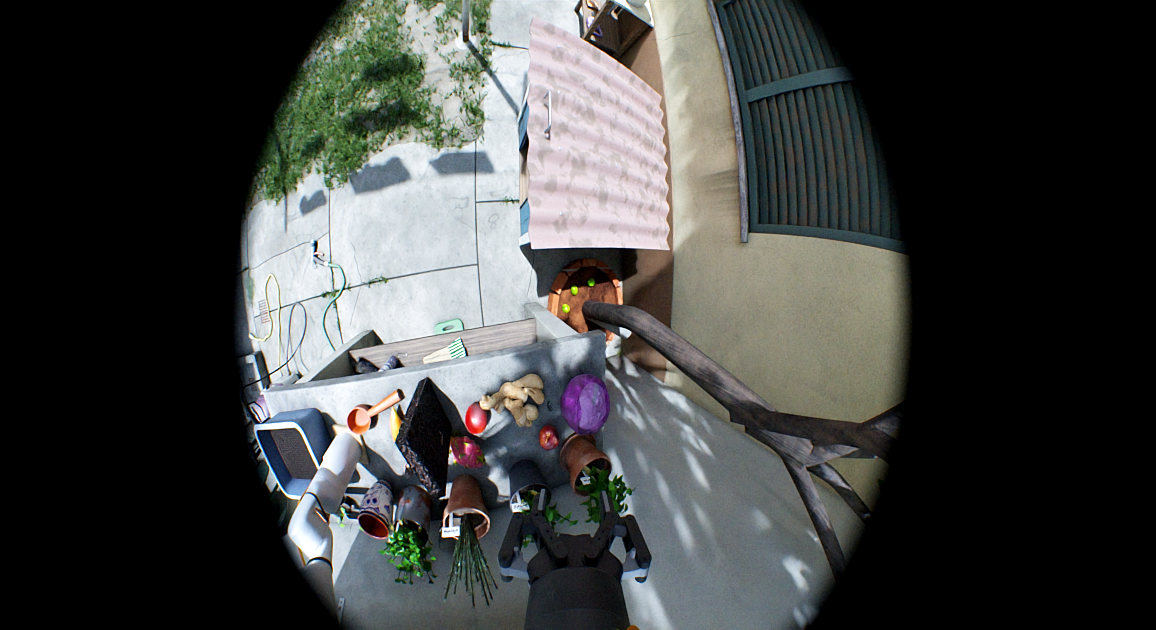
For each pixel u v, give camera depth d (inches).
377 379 16.41
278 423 6.60
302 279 25.64
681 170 41.70
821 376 18.34
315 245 26.46
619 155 33.04
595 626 2.53
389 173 34.60
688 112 35.68
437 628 9.39
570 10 42.61
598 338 27.77
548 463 27.89
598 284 62.14
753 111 23.71
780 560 11.04
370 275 36.73
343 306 33.74
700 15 22.90
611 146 31.26
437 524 21.08
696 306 43.84
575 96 25.56
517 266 53.74
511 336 42.81
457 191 43.62
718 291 37.98
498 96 42.40
